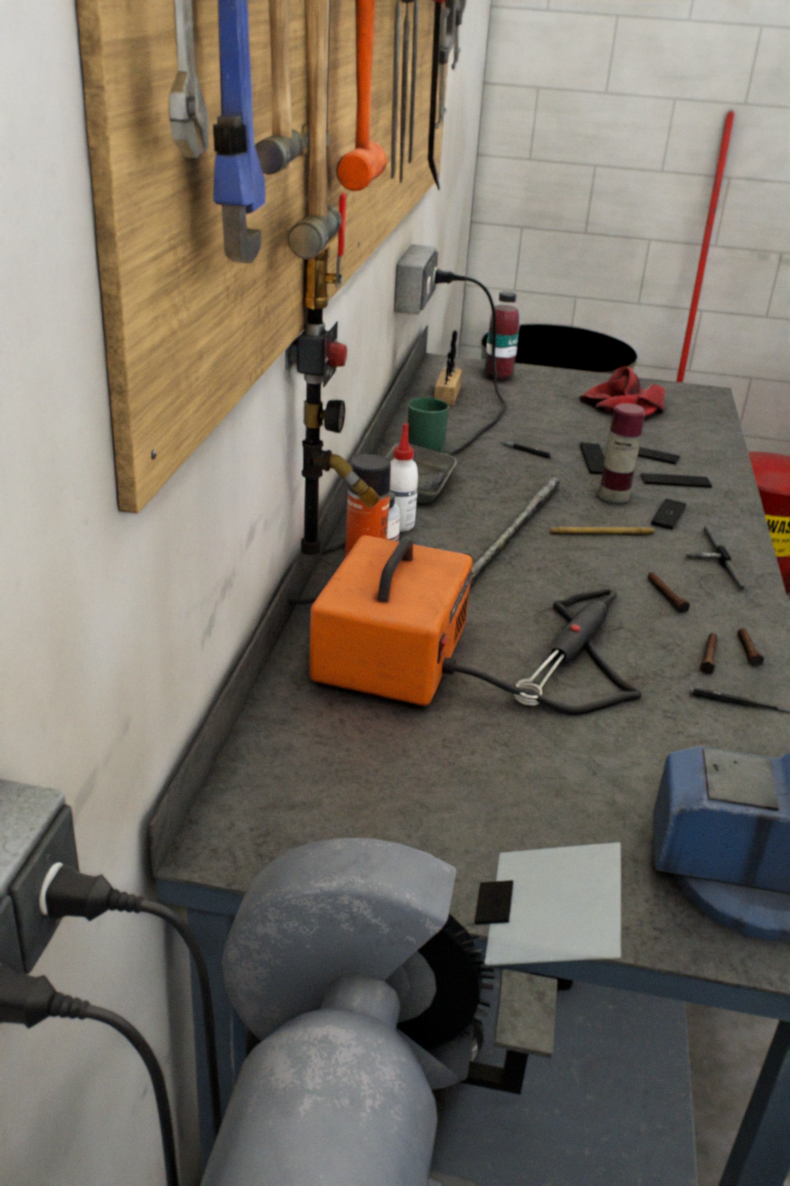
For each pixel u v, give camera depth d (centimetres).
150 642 104.9
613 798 126.8
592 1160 159.8
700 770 112.2
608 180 328.8
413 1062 73.4
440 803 124.2
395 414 230.0
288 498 152.8
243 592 136.2
